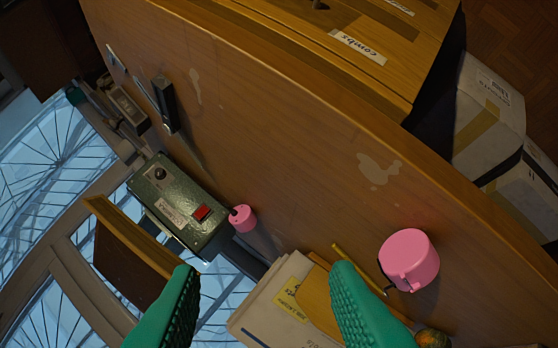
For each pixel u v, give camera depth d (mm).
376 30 302
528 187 551
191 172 602
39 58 804
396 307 392
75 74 1034
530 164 578
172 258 519
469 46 611
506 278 163
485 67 602
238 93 228
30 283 753
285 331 415
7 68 685
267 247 675
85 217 986
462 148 626
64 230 919
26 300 724
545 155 617
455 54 658
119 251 586
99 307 812
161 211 541
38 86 876
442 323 320
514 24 473
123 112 475
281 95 193
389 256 198
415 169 159
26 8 607
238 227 459
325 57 257
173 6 203
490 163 585
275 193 346
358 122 166
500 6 470
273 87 192
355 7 325
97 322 767
